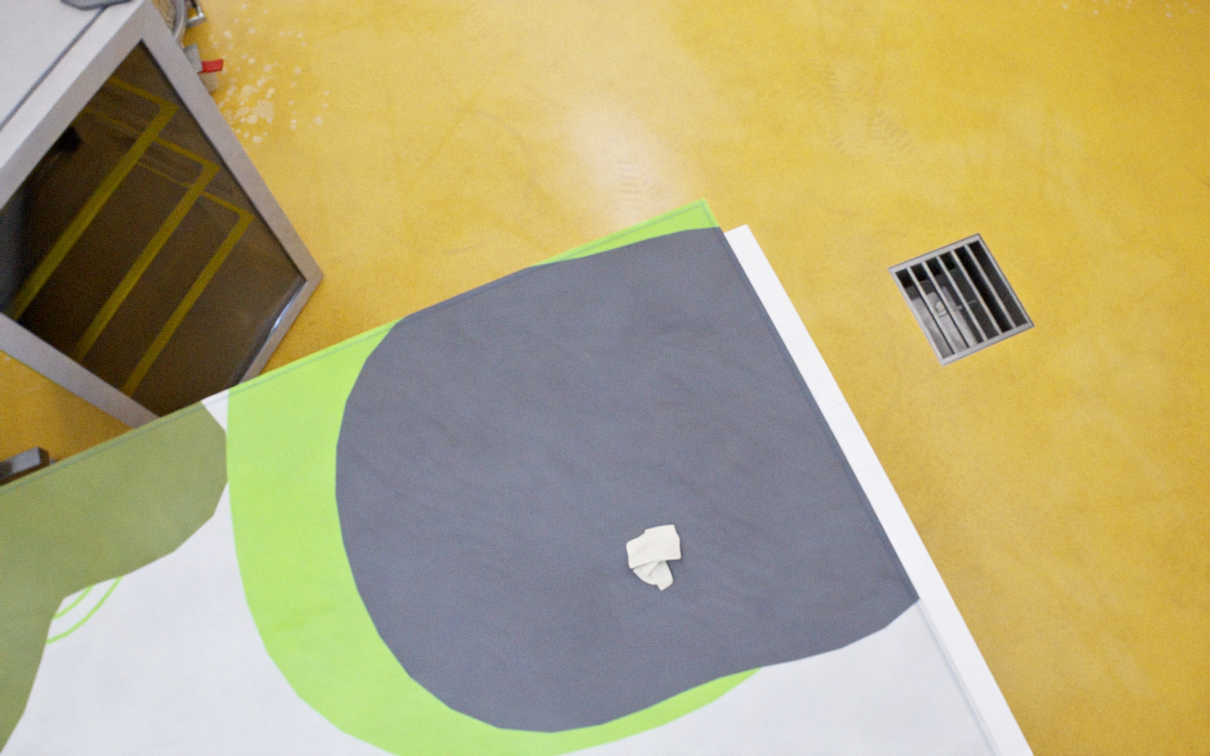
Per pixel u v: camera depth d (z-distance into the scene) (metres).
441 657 0.839
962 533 1.687
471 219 1.920
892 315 1.848
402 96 2.036
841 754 0.809
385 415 0.923
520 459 0.908
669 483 0.900
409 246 1.896
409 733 0.813
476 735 0.814
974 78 2.073
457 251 1.892
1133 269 1.894
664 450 0.912
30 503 0.885
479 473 0.903
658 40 2.097
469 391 0.933
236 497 0.891
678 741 0.813
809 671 0.836
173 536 0.876
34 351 1.154
